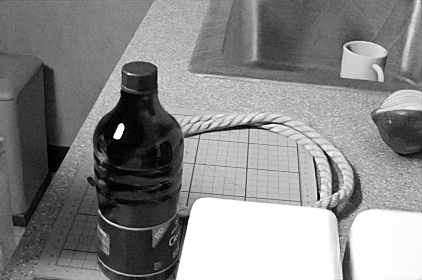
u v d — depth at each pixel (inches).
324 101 31.99
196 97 31.54
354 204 24.46
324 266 4.64
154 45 36.98
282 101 31.70
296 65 53.21
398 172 26.62
